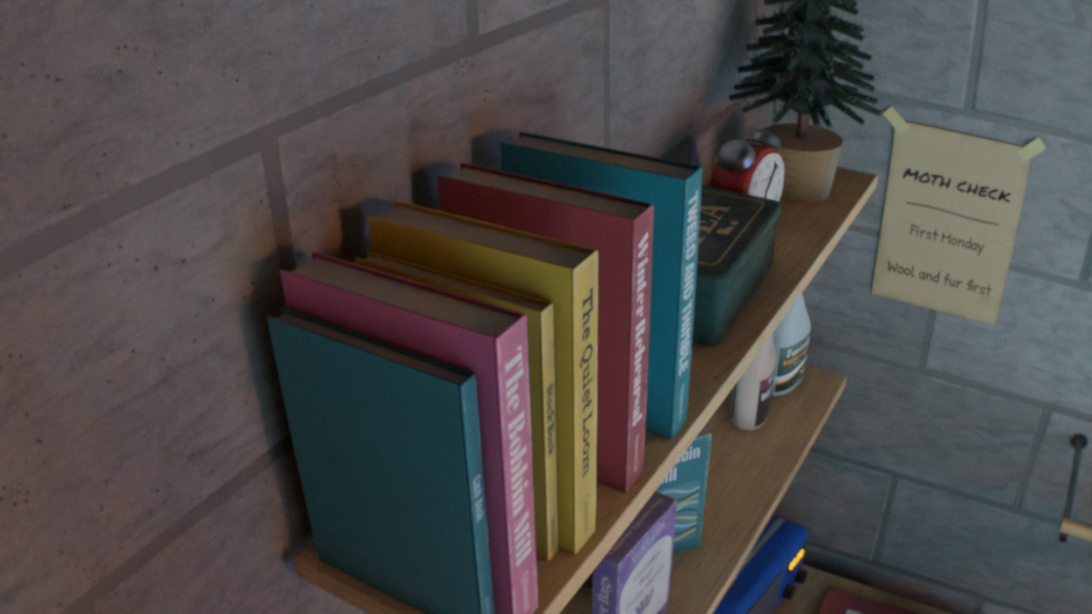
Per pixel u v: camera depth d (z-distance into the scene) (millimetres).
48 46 430
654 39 1031
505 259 592
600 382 705
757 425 1346
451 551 587
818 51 1108
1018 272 1358
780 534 1620
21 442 473
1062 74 1191
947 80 1290
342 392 570
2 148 422
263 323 624
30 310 462
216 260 573
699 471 1089
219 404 605
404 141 705
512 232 617
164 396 561
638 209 647
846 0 1095
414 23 677
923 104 1328
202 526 615
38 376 475
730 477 1269
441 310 536
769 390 1332
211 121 540
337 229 665
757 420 1341
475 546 571
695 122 1193
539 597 651
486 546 583
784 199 1219
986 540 1591
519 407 545
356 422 577
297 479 693
